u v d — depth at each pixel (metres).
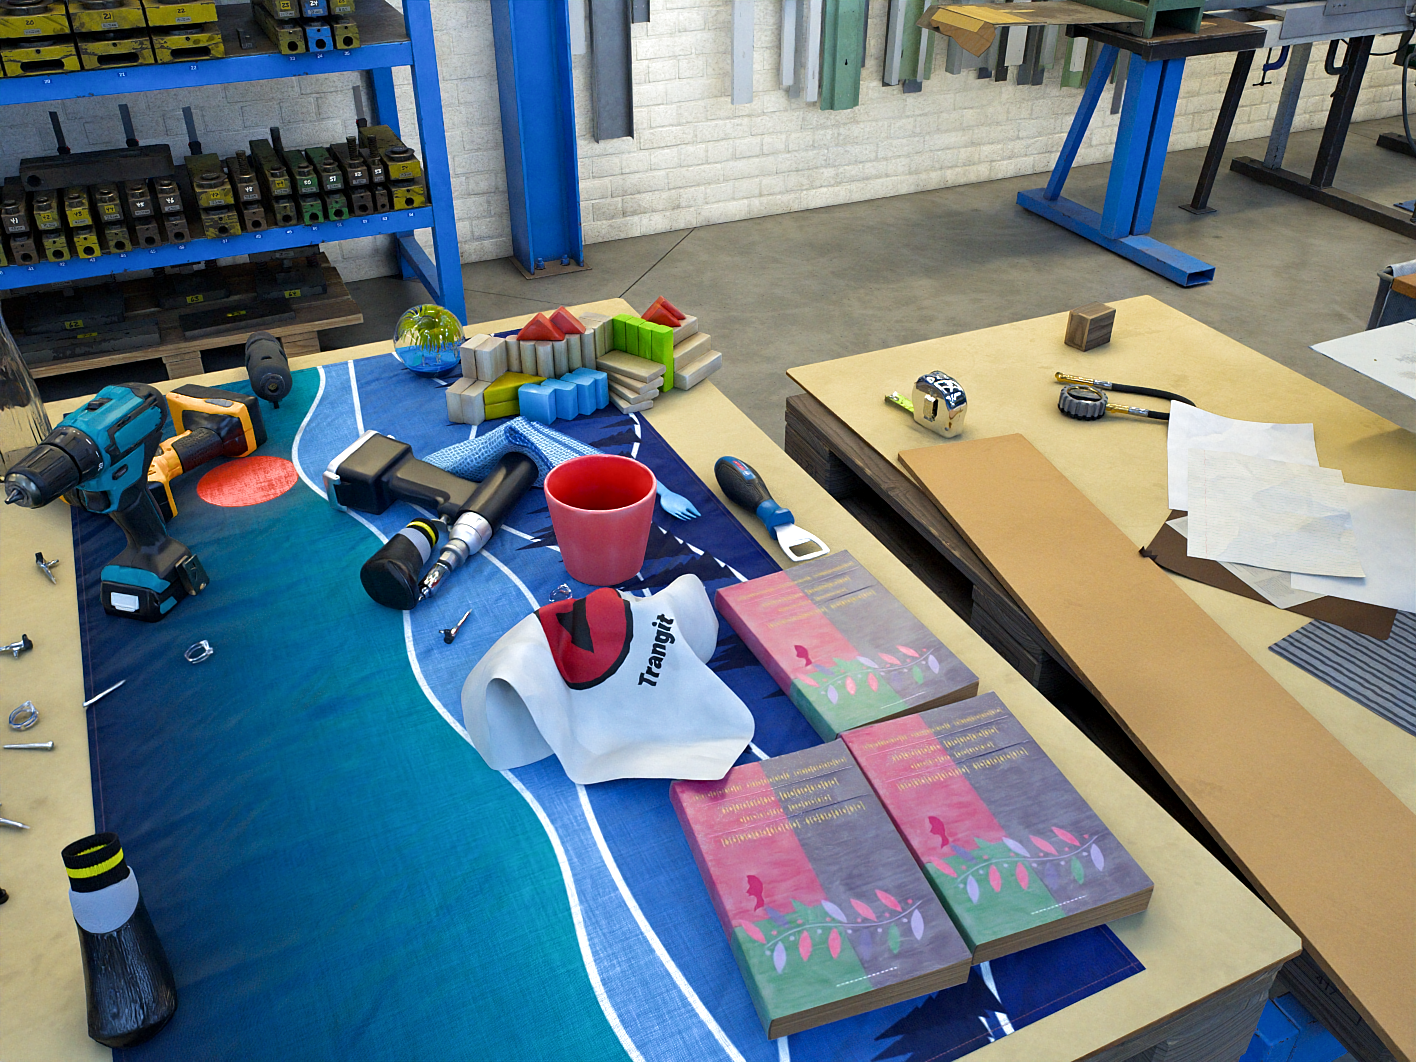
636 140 4.275
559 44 3.857
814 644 1.070
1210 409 1.910
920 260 4.264
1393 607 1.480
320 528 1.264
